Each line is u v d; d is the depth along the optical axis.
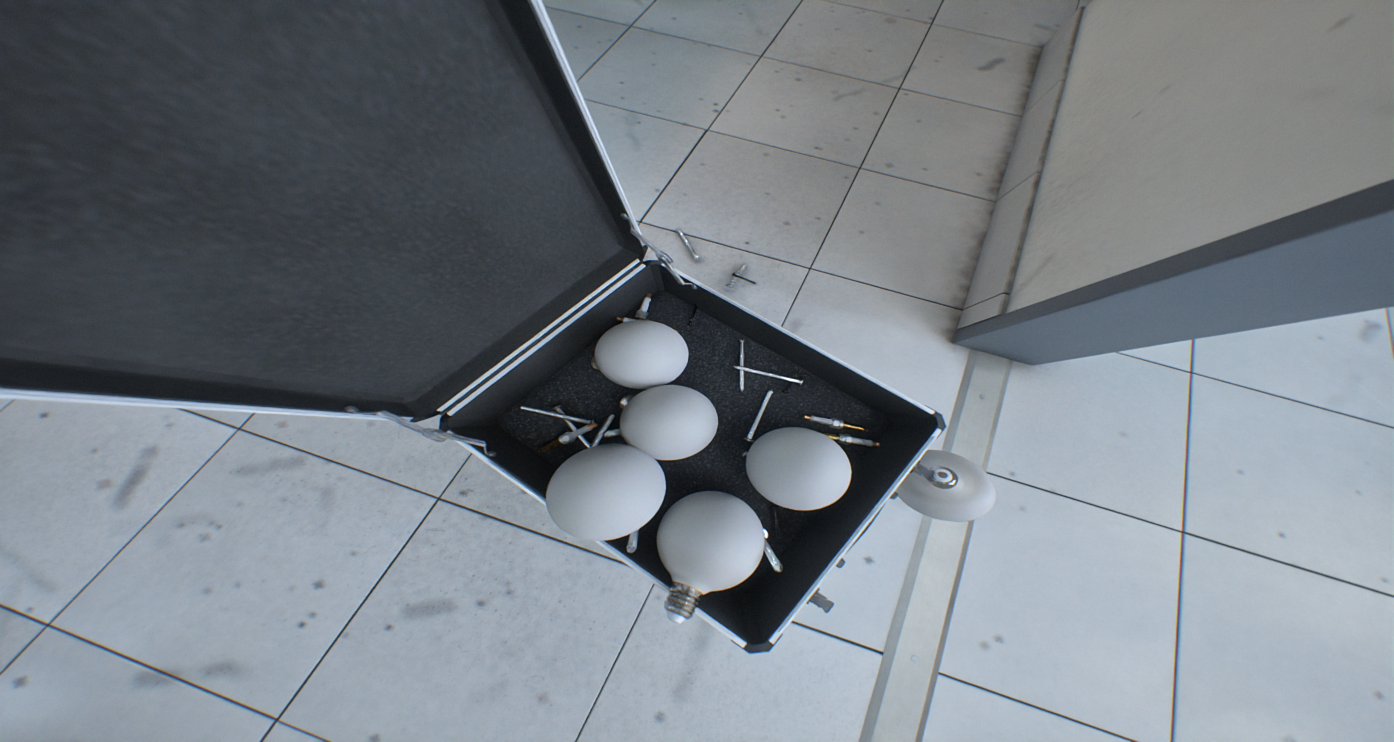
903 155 0.597
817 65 0.667
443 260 0.239
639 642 0.362
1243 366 0.484
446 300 0.263
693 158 0.582
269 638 0.355
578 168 0.262
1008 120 0.632
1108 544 0.405
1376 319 0.515
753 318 0.355
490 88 0.189
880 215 0.553
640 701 0.346
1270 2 0.304
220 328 0.179
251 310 0.183
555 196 0.267
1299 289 0.236
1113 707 0.355
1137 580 0.393
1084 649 0.371
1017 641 0.371
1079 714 0.352
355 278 0.208
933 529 0.402
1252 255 0.223
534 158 0.234
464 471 0.412
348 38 0.142
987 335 0.430
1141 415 0.457
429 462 0.414
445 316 0.273
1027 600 0.384
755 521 0.290
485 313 0.300
